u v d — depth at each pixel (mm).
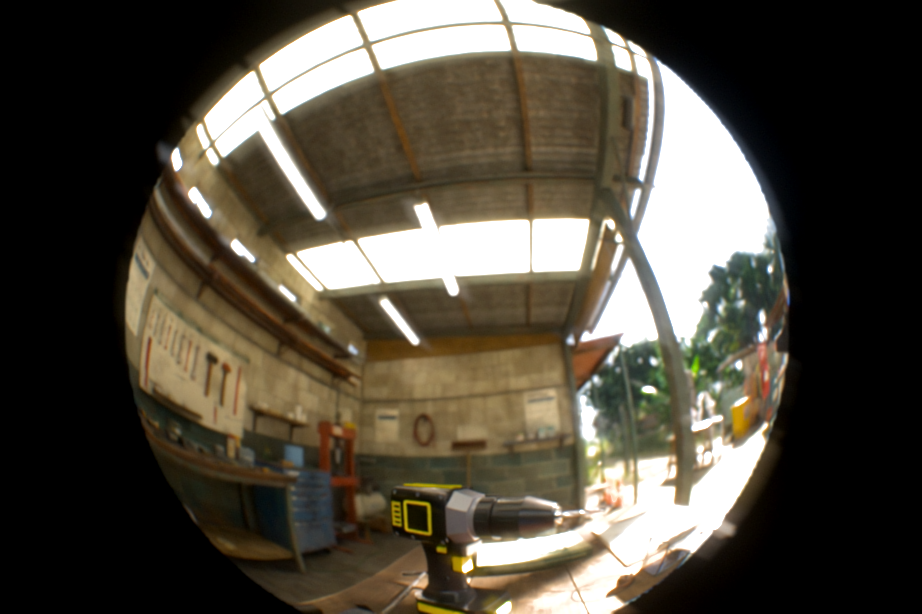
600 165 1486
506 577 334
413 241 2646
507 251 2729
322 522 1843
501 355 4025
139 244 579
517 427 3542
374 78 1179
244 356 1964
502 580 321
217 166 1481
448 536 231
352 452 2943
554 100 1292
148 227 683
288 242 2601
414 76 1199
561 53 910
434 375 4074
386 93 1262
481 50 996
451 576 216
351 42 837
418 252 2812
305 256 2845
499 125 1533
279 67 811
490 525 222
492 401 3762
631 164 1562
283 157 1409
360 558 1843
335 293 3300
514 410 3653
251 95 947
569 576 279
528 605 202
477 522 224
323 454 2470
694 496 1775
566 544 419
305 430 2682
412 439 3714
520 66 1054
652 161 1433
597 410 5184
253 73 682
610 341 4177
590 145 1554
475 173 1940
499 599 187
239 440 1595
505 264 2893
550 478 3147
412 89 1286
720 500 1013
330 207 2014
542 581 286
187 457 666
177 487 623
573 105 1294
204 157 1202
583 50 821
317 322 3267
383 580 312
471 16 709
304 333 2981
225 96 722
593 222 1928
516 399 3712
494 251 2747
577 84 1125
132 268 517
